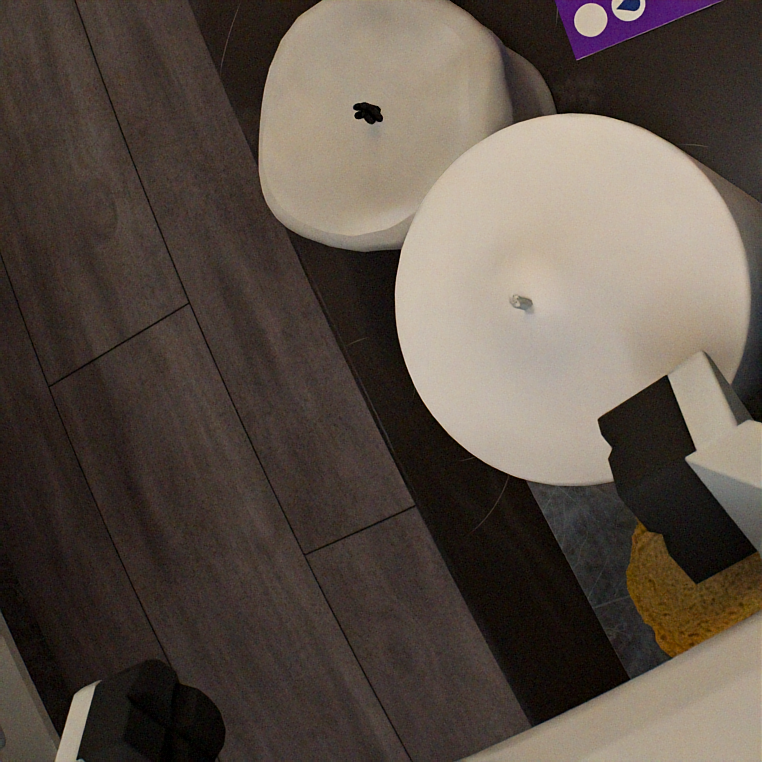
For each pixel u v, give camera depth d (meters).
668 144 0.191
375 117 0.277
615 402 0.181
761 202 0.310
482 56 0.272
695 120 0.319
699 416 0.106
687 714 0.065
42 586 1.440
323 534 1.309
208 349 1.398
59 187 1.517
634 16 0.329
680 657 0.072
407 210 0.267
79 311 1.476
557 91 0.334
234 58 0.373
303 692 1.286
